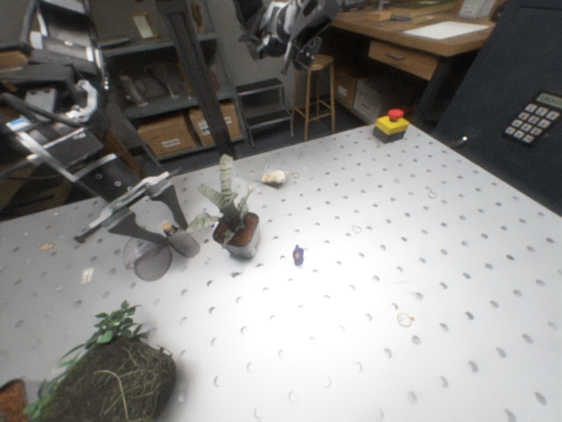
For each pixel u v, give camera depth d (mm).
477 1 923
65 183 1004
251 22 503
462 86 783
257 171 563
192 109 1703
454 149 881
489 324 291
